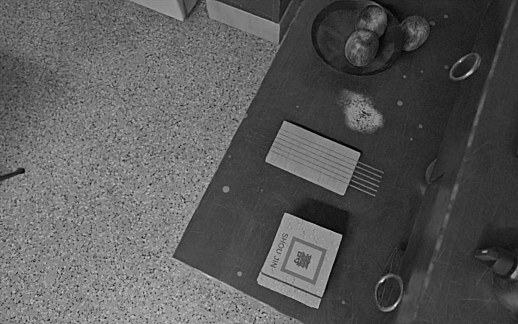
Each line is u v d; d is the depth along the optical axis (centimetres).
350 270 77.9
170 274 162.2
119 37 200.6
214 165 177.6
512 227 41.8
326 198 82.7
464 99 63.5
